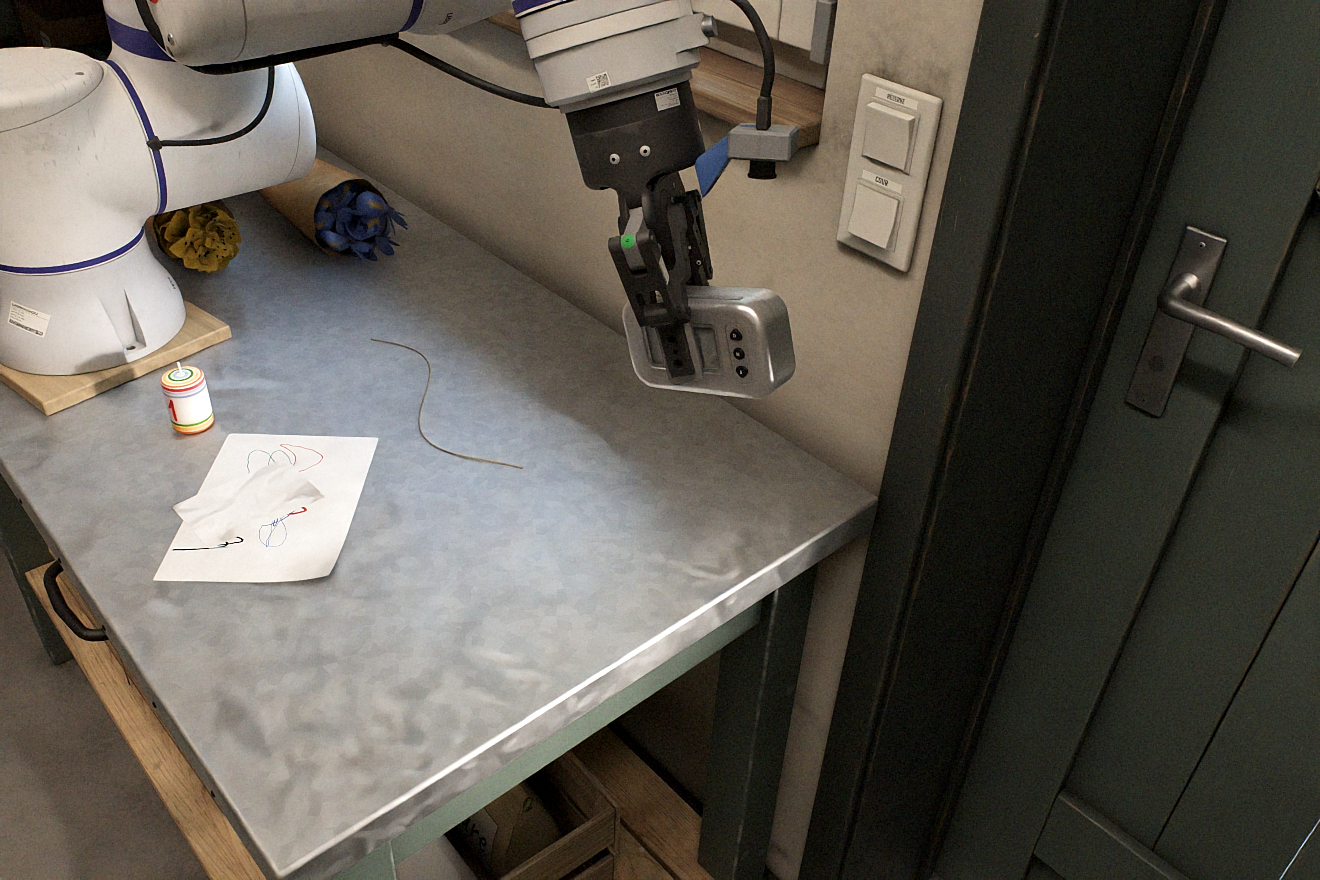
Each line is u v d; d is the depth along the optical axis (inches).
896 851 59.24
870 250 37.86
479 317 50.85
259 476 40.60
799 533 39.47
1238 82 36.57
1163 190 39.82
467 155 56.03
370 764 30.62
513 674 33.51
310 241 56.29
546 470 41.77
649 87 23.69
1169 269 40.75
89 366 44.30
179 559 36.88
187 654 33.55
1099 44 32.24
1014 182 33.07
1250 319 39.19
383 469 41.36
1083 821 54.63
